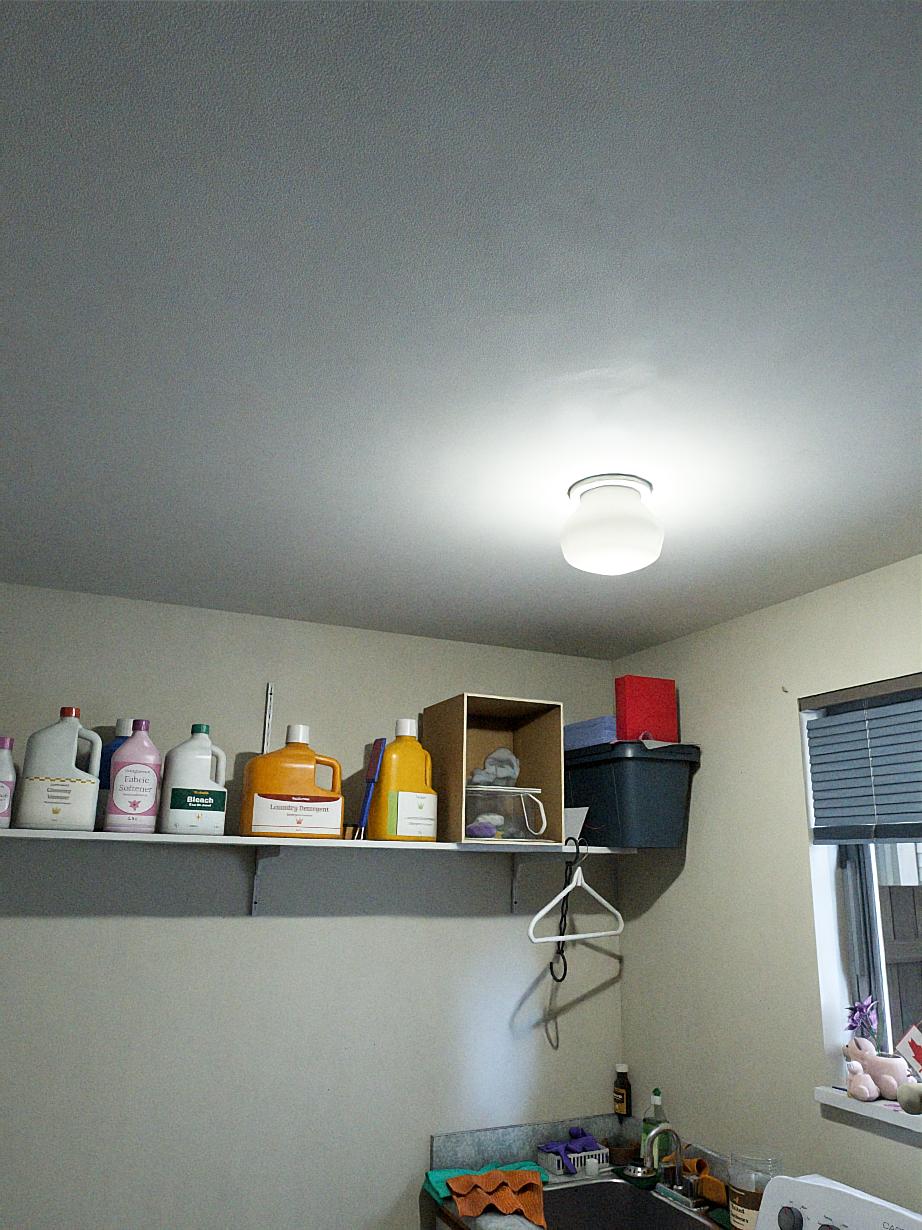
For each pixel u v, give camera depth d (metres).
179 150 0.863
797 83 0.776
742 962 2.264
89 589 2.295
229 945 2.269
